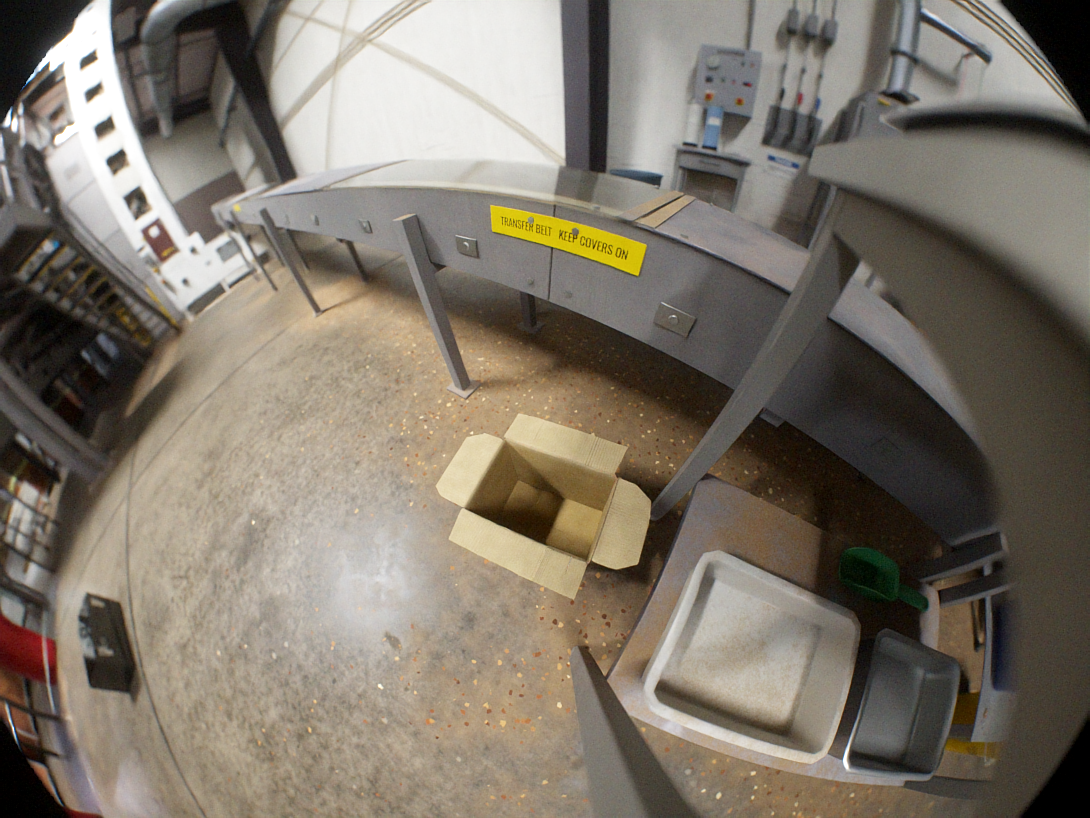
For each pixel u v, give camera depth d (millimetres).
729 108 1182
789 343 252
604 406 1047
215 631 507
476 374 1191
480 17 1251
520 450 695
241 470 935
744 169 1348
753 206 1750
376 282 1983
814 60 597
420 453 961
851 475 775
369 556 738
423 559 737
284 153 4016
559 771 392
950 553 280
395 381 1203
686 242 354
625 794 76
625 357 1210
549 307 1490
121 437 1187
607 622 620
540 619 635
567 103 1576
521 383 1142
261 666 480
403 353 1328
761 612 363
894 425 299
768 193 1593
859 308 338
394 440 1002
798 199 1469
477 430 1010
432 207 560
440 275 1895
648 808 59
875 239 89
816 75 678
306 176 1188
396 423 1052
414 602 661
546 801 341
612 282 487
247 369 1450
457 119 2370
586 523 783
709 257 354
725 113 1276
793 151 1220
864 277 1483
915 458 291
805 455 853
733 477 835
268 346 1599
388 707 478
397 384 1190
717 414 996
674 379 1117
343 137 3171
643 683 323
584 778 377
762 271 331
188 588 576
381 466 934
